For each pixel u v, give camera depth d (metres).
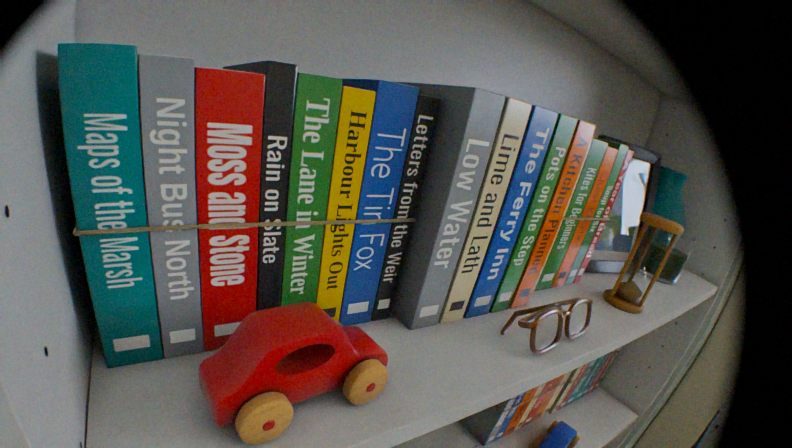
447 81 0.428
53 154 0.190
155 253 0.216
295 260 0.265
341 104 0.224
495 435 0.683
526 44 0.452
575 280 0.498
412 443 0.674
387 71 0.389
